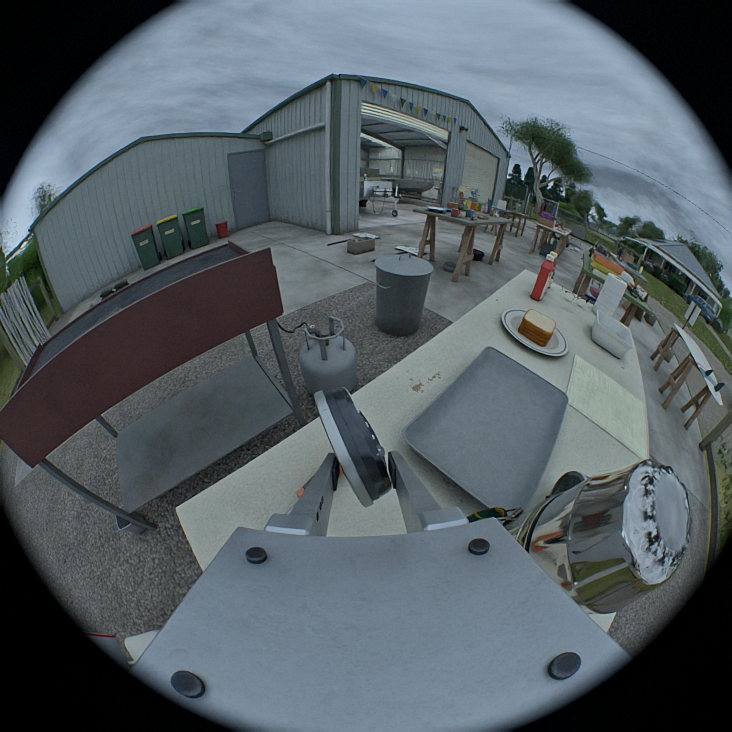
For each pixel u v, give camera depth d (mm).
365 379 1520
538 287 819
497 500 305
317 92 2565
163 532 655
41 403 185
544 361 567
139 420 879
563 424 411
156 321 427
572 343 642
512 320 697
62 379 243
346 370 1196
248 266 551
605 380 507
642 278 2548
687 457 732
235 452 1076
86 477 658
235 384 1143
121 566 401
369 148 11541
